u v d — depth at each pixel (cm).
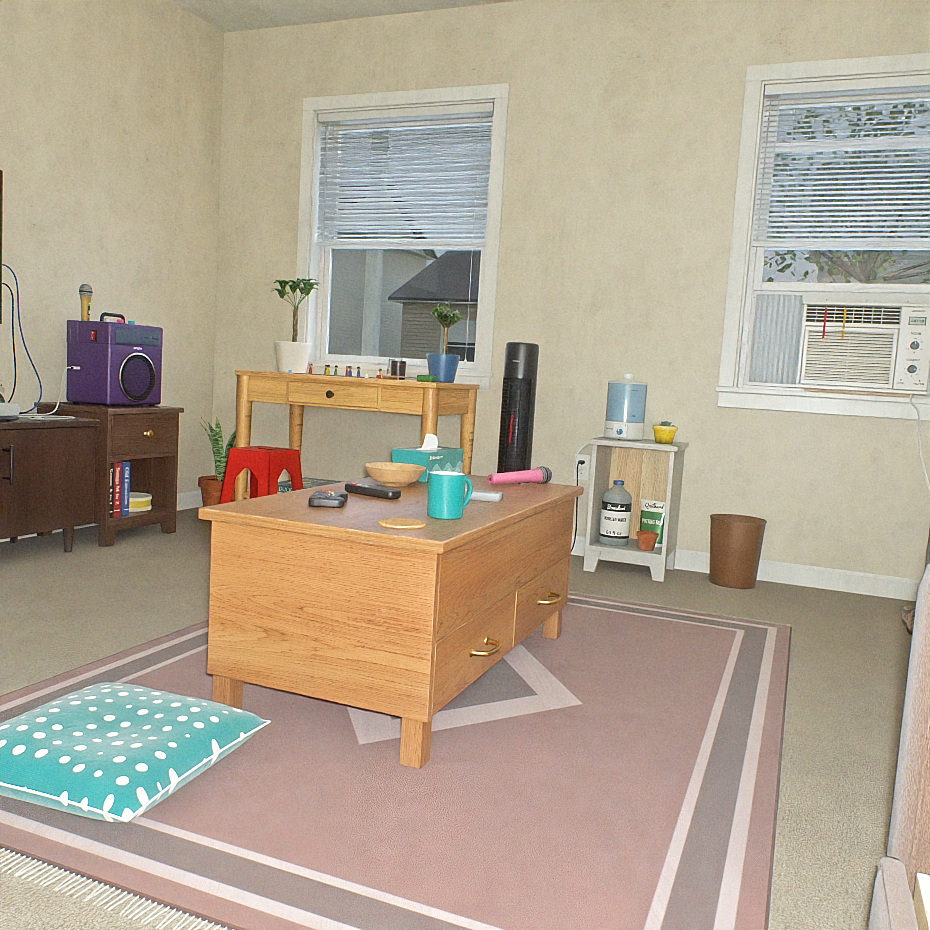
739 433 357.7
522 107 382.2
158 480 381.1
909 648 270.9
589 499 352.1
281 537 173.1
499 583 196.5
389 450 419.2
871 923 86.8
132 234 392.4
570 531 253.6
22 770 140.7
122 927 115.7
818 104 349.0
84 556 325.8
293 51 423.3
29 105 336.2
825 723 204.0
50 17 341.3
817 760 182.8
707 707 208.0
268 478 344.5
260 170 435.2
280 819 144.6
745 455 357.4
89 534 366.0
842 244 340.0
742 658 248.2
